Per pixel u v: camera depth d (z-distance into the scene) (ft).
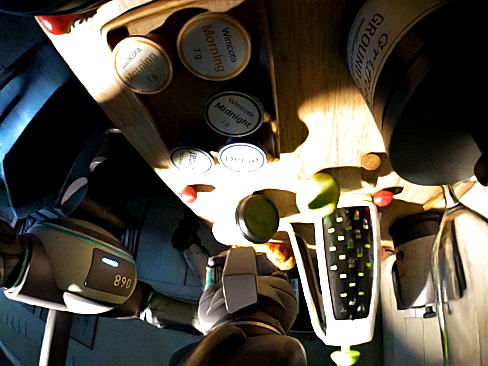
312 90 0.514
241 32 0.319
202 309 0.346
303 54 0.435
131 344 4.878
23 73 3.274
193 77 0.493
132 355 4.679
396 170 0.290
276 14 0.366
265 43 0.377
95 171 1.425
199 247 1.673
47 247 0.843
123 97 0.566
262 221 0.898
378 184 0.834
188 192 0.912
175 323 1.339
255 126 0.502
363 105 0.527
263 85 0.499
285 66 0.467
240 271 0.290
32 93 3.781
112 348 4.860
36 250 0.772
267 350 0.179
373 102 0.288
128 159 1.566
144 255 6.457
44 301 0.759
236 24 0.308
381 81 0.247
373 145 0.648
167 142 0.654
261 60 0.442
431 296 0.780
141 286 1.532
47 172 3.109
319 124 0.606
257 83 0.497
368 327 0.712
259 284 0.347
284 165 0.785
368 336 0.712
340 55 0.422
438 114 0.191
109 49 0.387
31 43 2.731
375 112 0.291
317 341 4.096
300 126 0.622
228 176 0.874
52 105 3.417
